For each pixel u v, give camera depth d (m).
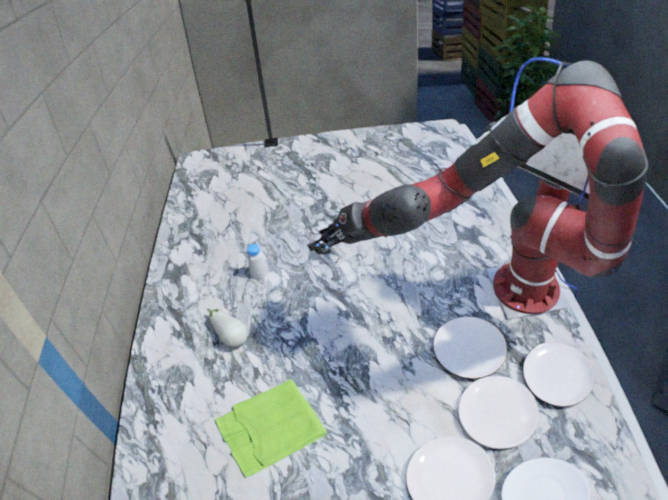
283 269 1.494
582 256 0.955
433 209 0.943
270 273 1.485
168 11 2.173
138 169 1.677
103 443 1.103
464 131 2.055
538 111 0.764
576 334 1.212
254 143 2.099
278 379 1.199
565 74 0.707
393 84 2.918
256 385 1.189
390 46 2.737
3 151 0.824
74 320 1.083
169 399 1.167
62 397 0.955
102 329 1.237
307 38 2.654
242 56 2.684
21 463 0.735
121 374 1.311
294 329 1.316
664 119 2.762
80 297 1.134
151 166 1.830
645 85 2.892
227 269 1.513
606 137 0.630
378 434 1.065
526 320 1.268
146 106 1.809
